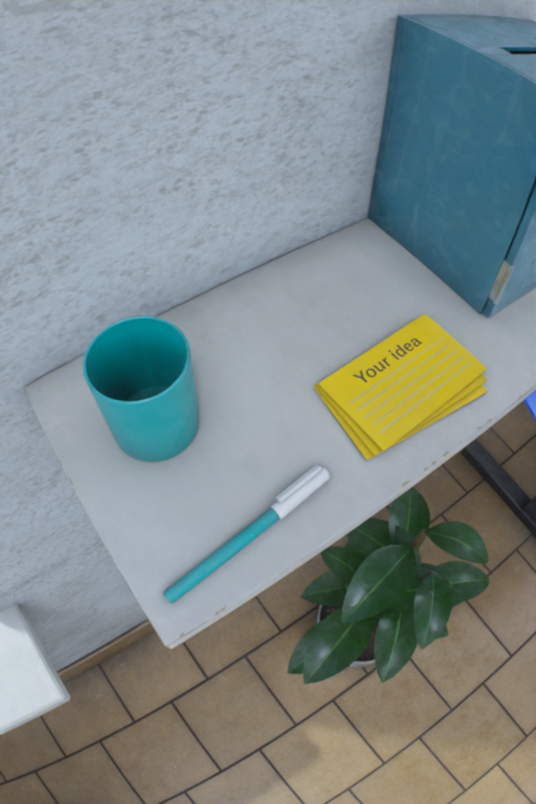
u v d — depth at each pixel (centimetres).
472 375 45.1
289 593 128.7
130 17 26.5
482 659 119.4
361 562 75.7
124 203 37.9
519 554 133.6
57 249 37.2
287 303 49.7
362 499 39.9
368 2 34.4
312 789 103.4
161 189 38.9
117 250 40.8
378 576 72.4
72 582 79.0
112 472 40.7
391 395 43.9
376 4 34.9
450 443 42.5
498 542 135.5
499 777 102.2
